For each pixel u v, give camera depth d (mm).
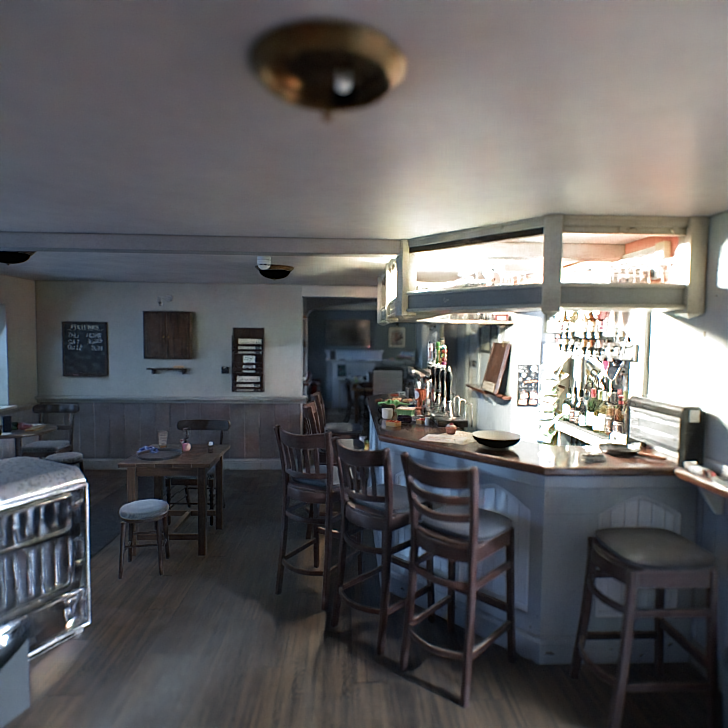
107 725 2259
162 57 1187
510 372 6023
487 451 2983
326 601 3239
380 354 12328
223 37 1104
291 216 2764
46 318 6362
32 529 2671
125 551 3688
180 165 1948
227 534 4430
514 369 5935
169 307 6420
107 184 2209
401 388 8670
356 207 2554
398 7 997
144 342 6332
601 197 2320
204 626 3033
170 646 2835
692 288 2670
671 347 2953
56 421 6436
